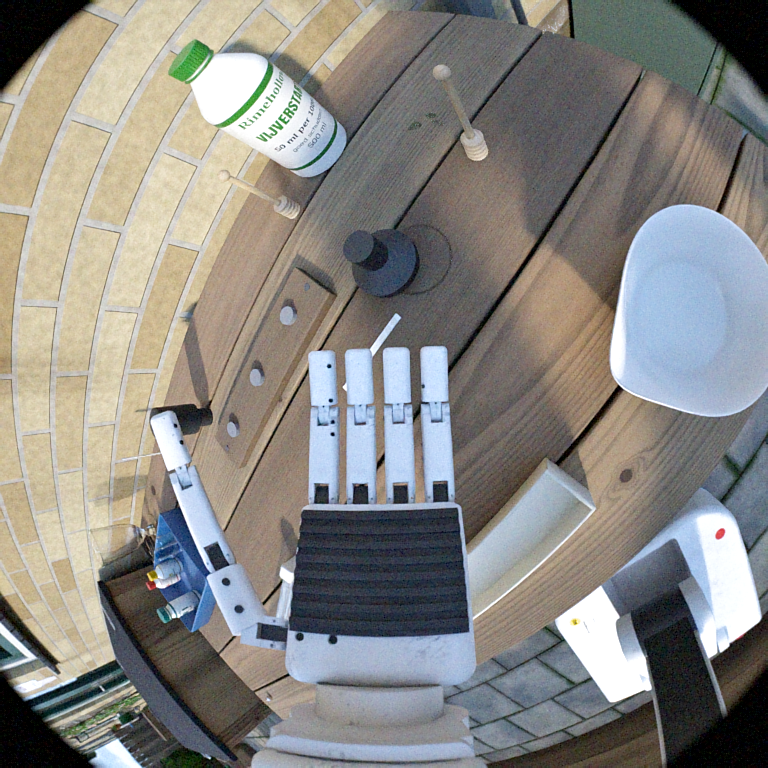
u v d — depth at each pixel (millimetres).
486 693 1028
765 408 572
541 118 214
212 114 196
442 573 119
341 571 123
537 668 932
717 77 433
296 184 339
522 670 960
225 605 112
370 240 223
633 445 204
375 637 104
